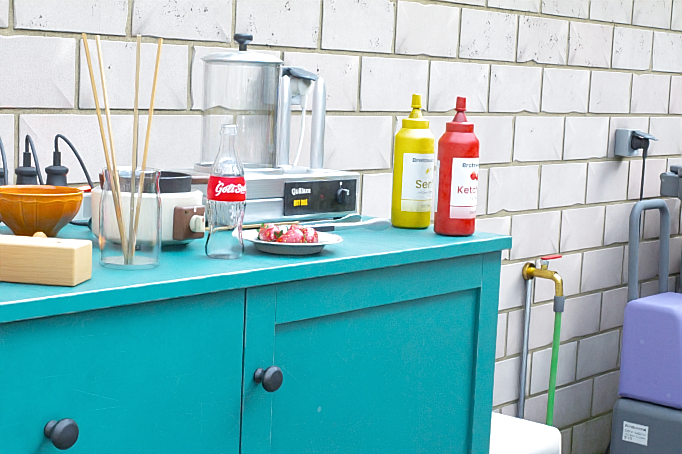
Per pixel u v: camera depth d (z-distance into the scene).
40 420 1.352
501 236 2.012
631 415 3.243
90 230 1.862
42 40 2.016
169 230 1.678
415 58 2.789
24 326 1.322
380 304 1.795
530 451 2.558
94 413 1.409
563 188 3.352
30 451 1.346
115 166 1.549
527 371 3.315
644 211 3.743
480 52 2.978
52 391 1.360
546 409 3.417
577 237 3.440
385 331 1.825
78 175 2.103
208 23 2.292
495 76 3.038
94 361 1.400
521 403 3.282
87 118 2.104
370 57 2.662
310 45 2.512
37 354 1.339
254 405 1.613
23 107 2.004
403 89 2.763
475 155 1.974
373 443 1.833
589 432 3.626
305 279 1.662
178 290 1.470
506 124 3.100
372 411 1.822
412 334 1.877
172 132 2.254
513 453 2.509
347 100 2.620
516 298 3.230
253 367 1.603
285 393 1.669
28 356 1.330
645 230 3.756
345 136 2.628
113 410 1.430
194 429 1.534
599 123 3.463
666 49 3.727
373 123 2.695
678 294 3.363
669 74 3.768
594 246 3.521
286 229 1.818
